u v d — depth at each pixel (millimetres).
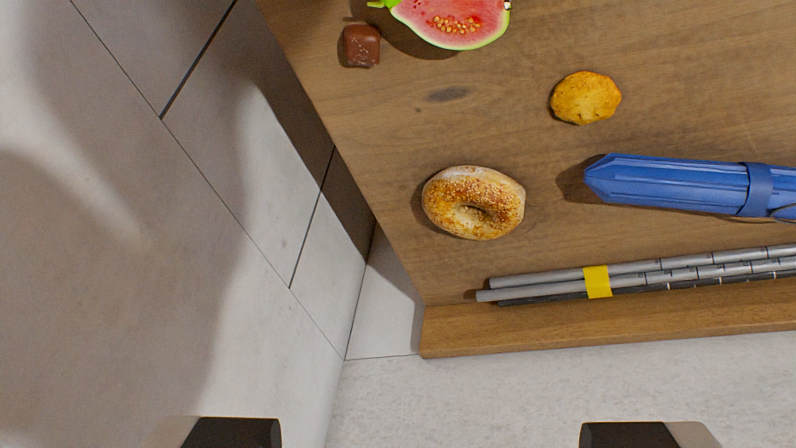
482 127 656
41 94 495
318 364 812
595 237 748
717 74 588
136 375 537
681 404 700
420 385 812
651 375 733
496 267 802
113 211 542
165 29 643
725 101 607
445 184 680
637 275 757
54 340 471
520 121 647
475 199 682
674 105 616
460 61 606
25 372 446
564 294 788
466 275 818
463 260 799
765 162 650
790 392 676
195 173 650
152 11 629
